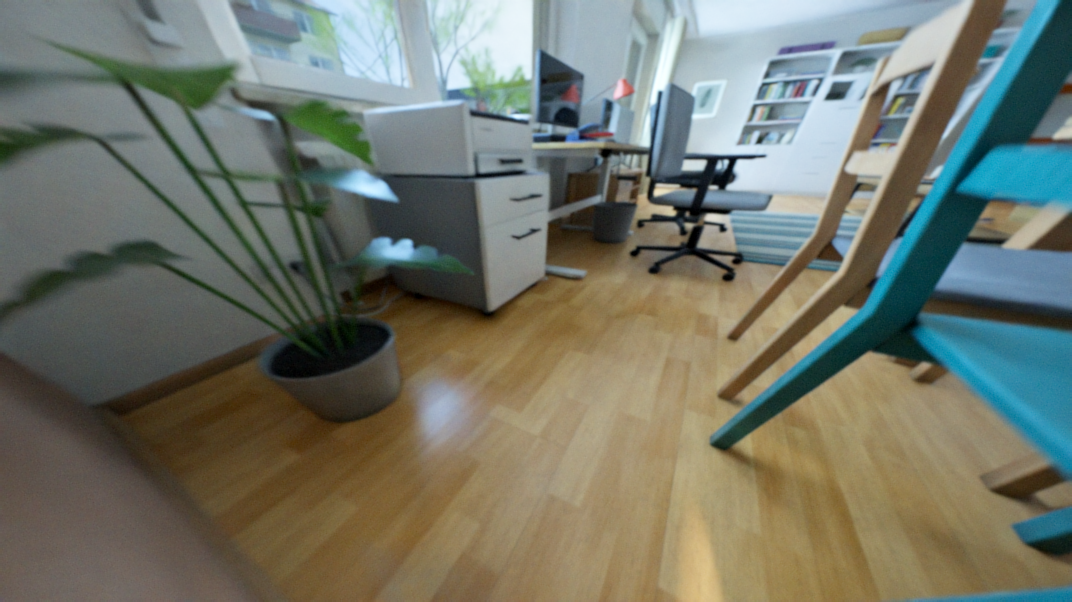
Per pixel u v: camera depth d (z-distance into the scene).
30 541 0.202
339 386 0.577
